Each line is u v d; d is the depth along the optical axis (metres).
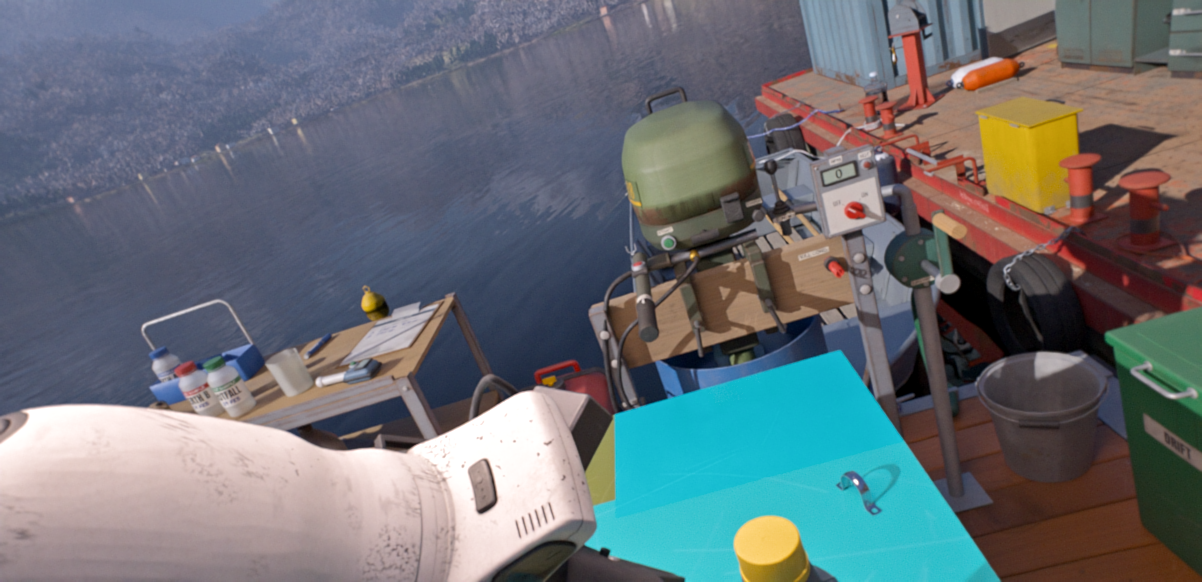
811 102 7.504
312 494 0.228
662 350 1.687
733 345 1.768
